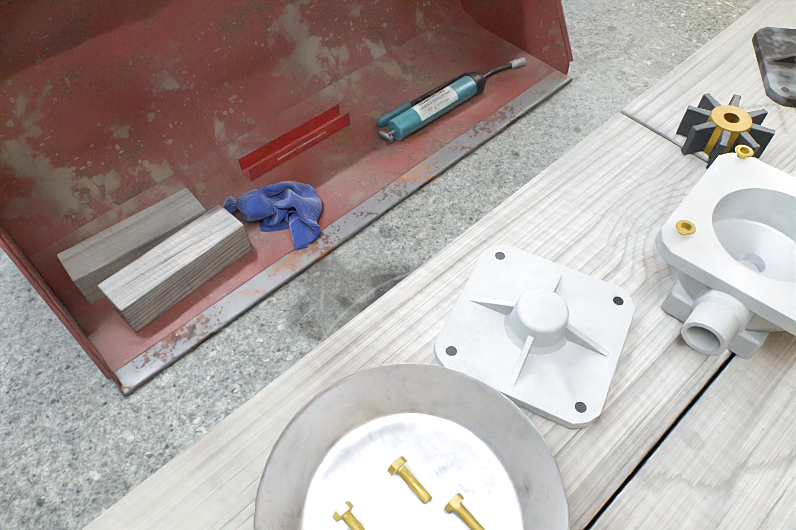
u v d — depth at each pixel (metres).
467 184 1.541
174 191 1.490
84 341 1.135
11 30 1.121
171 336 1.272
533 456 0.320
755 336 0.374
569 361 0.379
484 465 0.337
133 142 1.435
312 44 1.640
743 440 0.358
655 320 0.405
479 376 0.373
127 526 0.331
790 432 0.361
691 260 0.357
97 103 1.321
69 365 1.252
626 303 0.404
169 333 1.275
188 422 1.182
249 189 1.508
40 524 1.075
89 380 1.233
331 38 1.673
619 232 0.448
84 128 1.335
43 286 1.077
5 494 1.104
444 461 0.338
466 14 1.910
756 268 0.400
